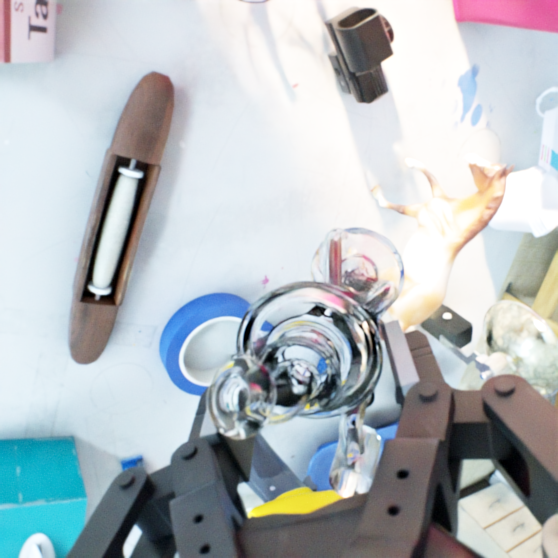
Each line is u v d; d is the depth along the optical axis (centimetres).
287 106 40.8
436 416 11.3
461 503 287.2
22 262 34.9
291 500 47.6
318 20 38.1
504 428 10.6
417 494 8.9
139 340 44.4
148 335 44.7
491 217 40.0
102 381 44.2
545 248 218.1
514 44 50.9
